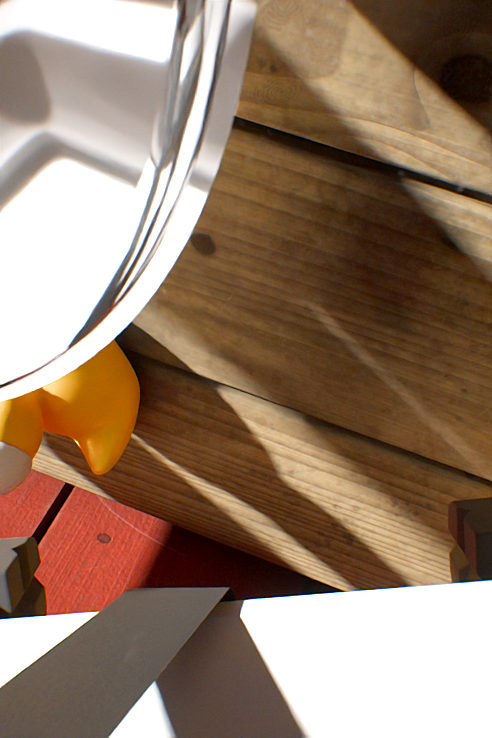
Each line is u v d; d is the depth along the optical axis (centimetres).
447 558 36.3
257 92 23.9
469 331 27.2
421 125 22.8
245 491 38.1
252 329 30.6
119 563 42.2
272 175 25.6
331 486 35.6
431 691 6.6
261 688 6.9
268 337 30.6
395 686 6.7
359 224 25.8
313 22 21.9
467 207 24.2
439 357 28.4
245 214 27.1
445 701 6.5
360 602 8.2
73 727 5.1
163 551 43.1
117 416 32.5
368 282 27.2
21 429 29.1
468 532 12.2
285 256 27.7
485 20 20.4
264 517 39.1
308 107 23.6
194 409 35.2
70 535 43.0
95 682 6.0
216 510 40.1
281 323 29.9
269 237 27.4
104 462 32.8
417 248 25.6
